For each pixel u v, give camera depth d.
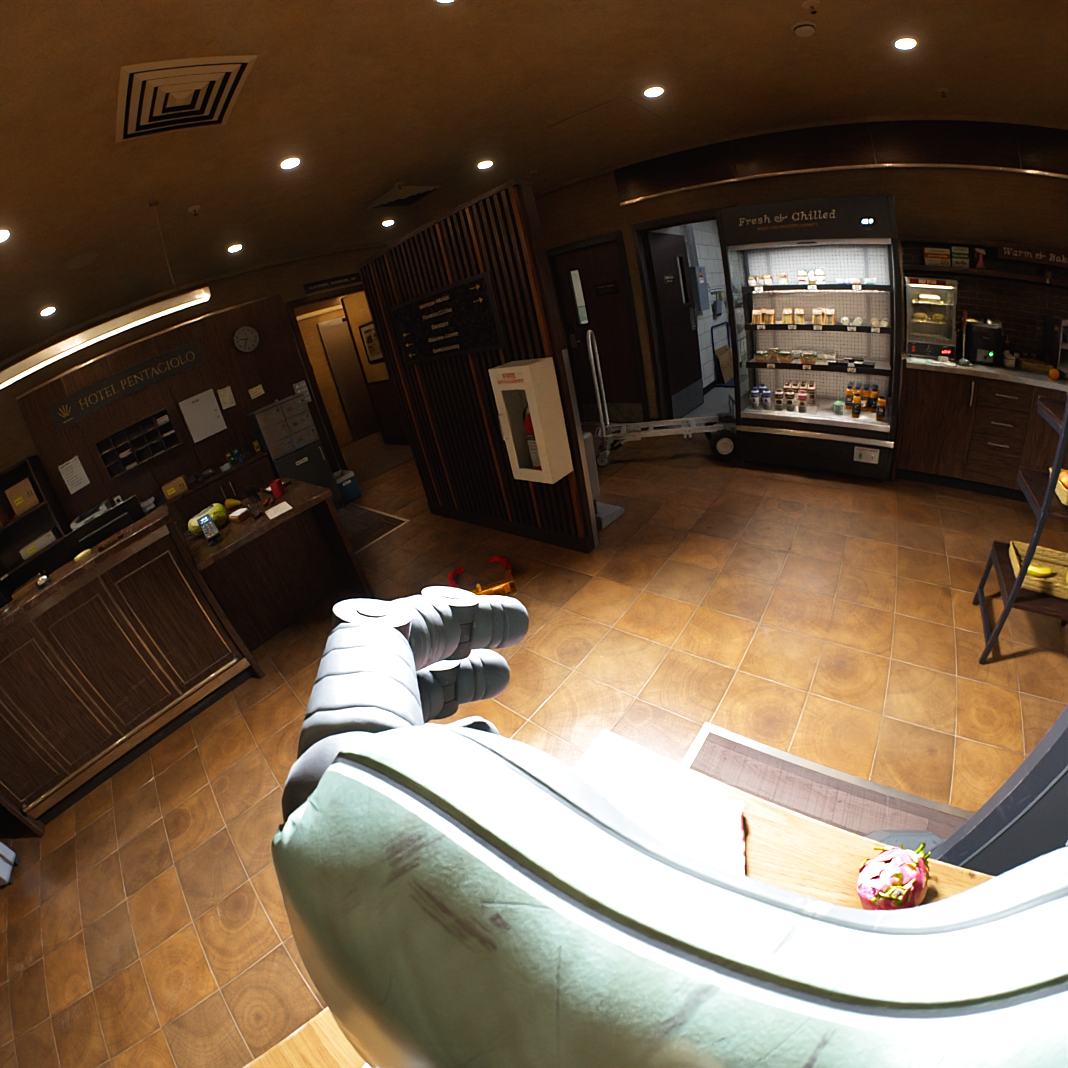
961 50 0.597
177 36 0.559
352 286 4.359
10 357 2.017
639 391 4.497
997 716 0.948
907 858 0.243
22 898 0.833
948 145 1.382
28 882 0.923
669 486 3.230
